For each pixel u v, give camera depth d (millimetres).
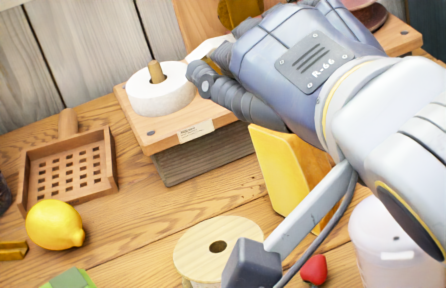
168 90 855
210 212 827
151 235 818
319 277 695
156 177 901
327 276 715
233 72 470
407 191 295
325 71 417
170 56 1120
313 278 695
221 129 864
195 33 904
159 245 803
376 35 903
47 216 806
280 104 434
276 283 350
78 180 917
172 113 865
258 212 810
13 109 1077
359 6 876
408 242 727
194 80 515
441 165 294
